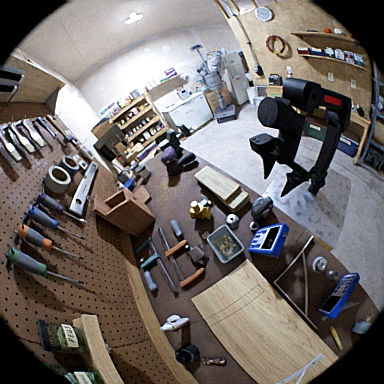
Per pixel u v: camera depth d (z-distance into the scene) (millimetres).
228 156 2076
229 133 2510
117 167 1420
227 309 270
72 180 469
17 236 96
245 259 365
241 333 197
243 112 2902
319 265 206
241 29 870
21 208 141
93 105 2140
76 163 472
